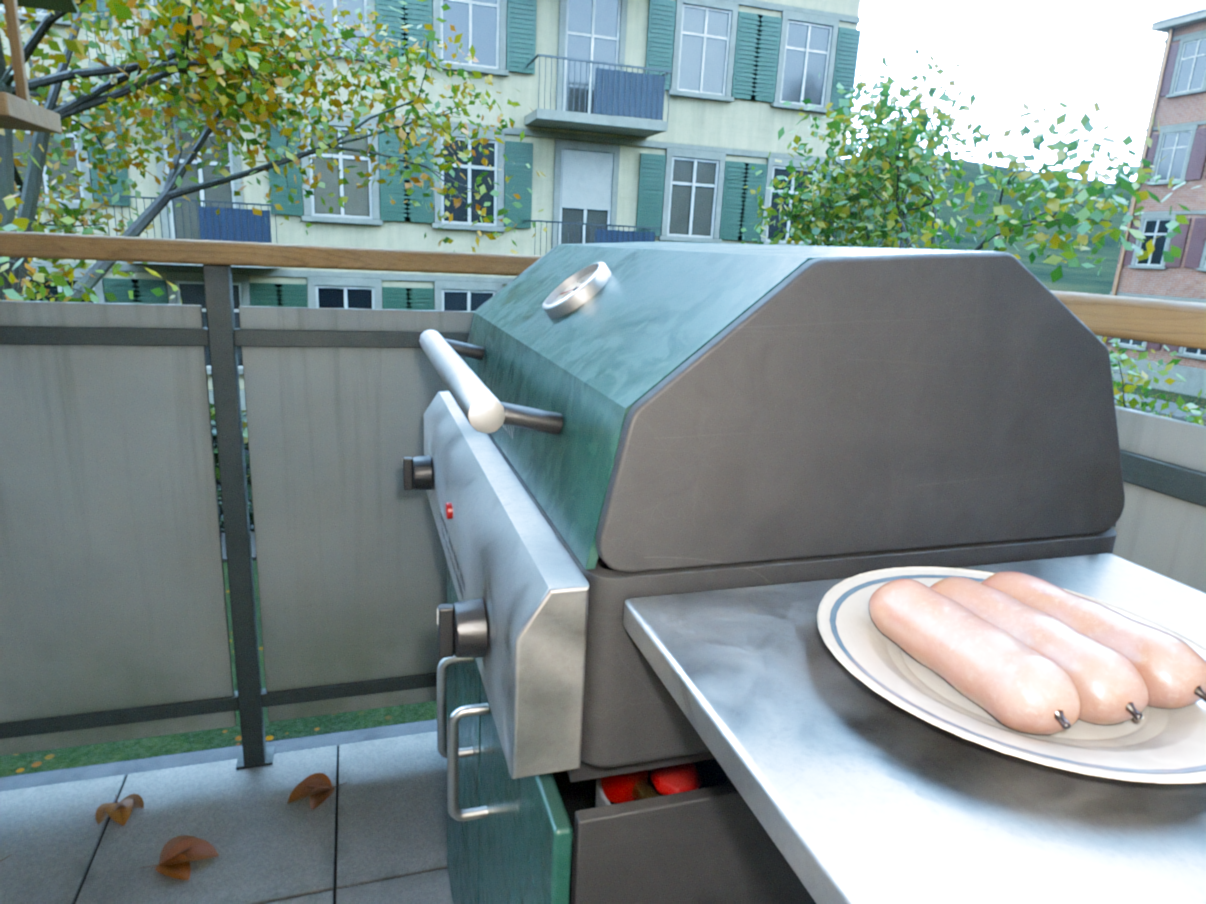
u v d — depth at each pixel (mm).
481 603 560
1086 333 525
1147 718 357
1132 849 284
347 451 1485
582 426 519
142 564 1427
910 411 498
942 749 336
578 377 546
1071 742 334
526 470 635
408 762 1618
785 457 479
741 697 368
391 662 1627
